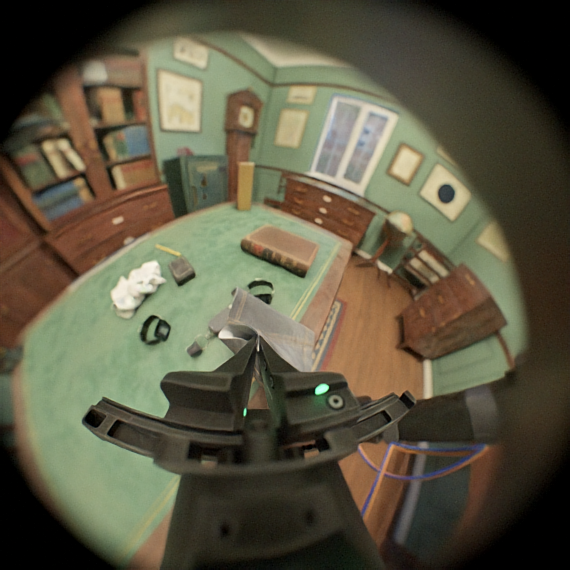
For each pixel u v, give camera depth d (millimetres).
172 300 240
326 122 1075
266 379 76
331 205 1317
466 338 598
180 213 1154
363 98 585
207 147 1009
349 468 449
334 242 586
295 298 328
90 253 393
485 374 374
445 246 1304
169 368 163
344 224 1395
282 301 313
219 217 516
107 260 224
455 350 785
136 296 188
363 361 1026
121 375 114
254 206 677
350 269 1869
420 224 1387
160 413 112
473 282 517
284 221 608
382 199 1497
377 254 1785
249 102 706
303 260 363
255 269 358
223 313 240
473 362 531
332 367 949
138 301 196
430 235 1379
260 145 1606
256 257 390
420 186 1061
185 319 226
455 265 1158
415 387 909
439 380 793
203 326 230
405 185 1178
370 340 1181
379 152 1105
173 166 709
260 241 376
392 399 54
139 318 189
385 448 536
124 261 252
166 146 629
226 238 421
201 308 251
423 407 89
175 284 266
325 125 1117
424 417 80
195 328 223
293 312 301
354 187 1663
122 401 91
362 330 1237
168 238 362
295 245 403
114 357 123
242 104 686
